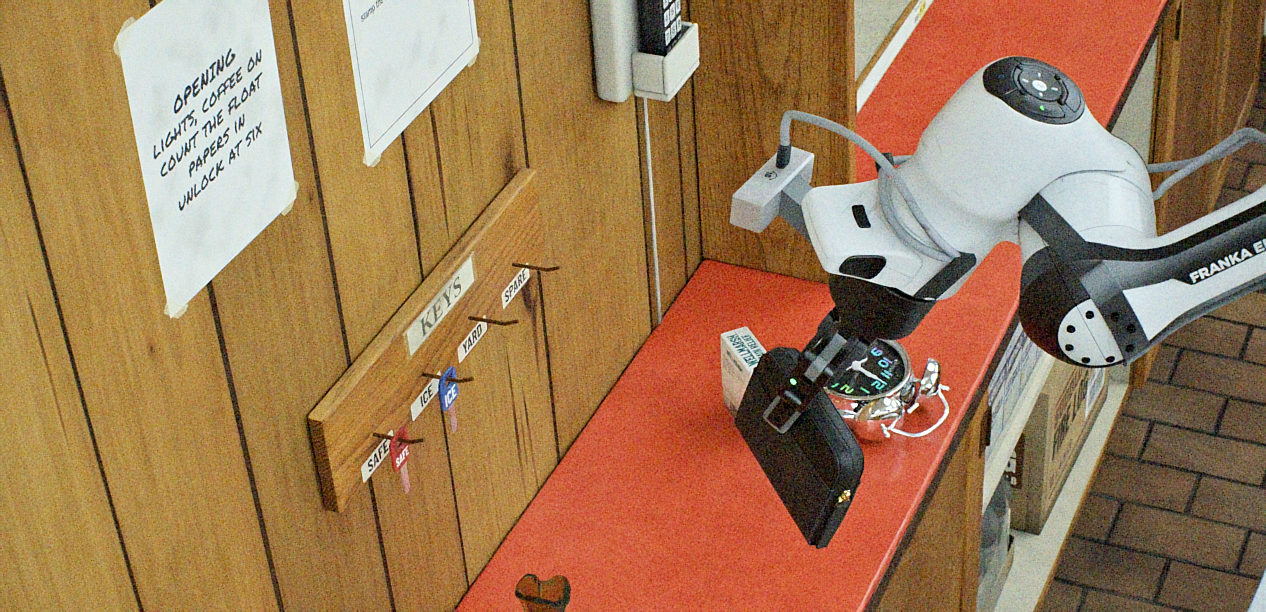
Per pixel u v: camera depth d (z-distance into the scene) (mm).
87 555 1399
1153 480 3345
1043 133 1429
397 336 1703
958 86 2595
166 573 1493
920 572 2192
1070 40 2668
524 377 1985
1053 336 1434
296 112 1532
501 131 1839
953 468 2232
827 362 1565
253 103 1472
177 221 1417
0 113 1229
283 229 1548
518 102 1858
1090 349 1433
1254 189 3967
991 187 1457
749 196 1557
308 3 1516
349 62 1585
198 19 1391
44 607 1365
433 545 1880
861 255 1500
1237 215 1393
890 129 2527
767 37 2142
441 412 1842
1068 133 1438
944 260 1495
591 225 2055
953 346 2193
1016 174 1449
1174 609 3116
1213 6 3318
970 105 1448
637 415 2139
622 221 2123
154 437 1447
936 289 1525
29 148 1261
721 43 2170
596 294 2100
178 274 1431
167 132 1385
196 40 1394
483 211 1839
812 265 2282
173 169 1400
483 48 1777
